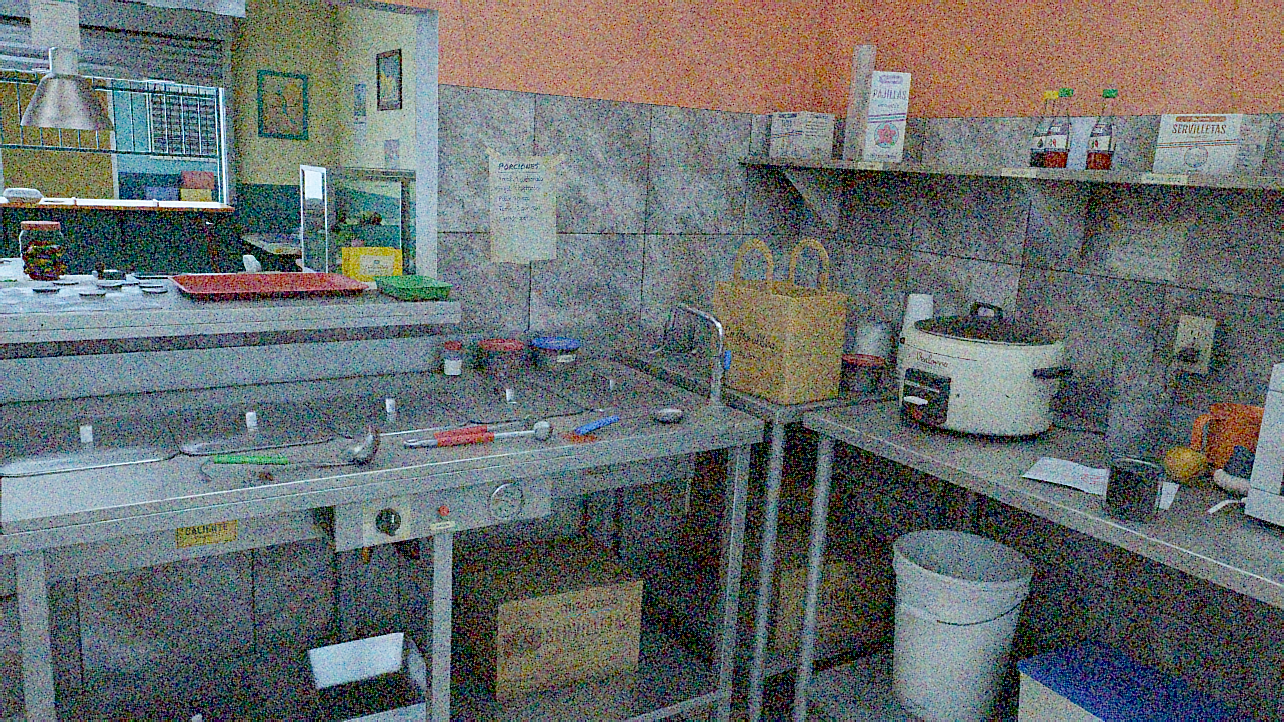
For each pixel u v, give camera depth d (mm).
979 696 2107
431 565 1799
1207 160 1795
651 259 2741
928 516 2584
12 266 4659
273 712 2087
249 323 2019
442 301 2245
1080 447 1986
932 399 1994
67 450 1648
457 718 2099
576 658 2238
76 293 2063
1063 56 2237
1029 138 2324
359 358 2317
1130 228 2130
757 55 2796
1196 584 2066
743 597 2536
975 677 2090
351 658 2205
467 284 2449
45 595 1447
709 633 2485
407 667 2237
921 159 2602
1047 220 2146
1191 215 2021
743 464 2162
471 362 2480
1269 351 1915
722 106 2766
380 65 6263
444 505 1768
